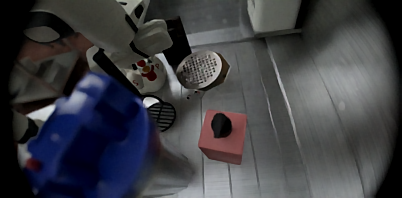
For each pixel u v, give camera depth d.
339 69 0.364
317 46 0.444
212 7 0.935
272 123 0.421
